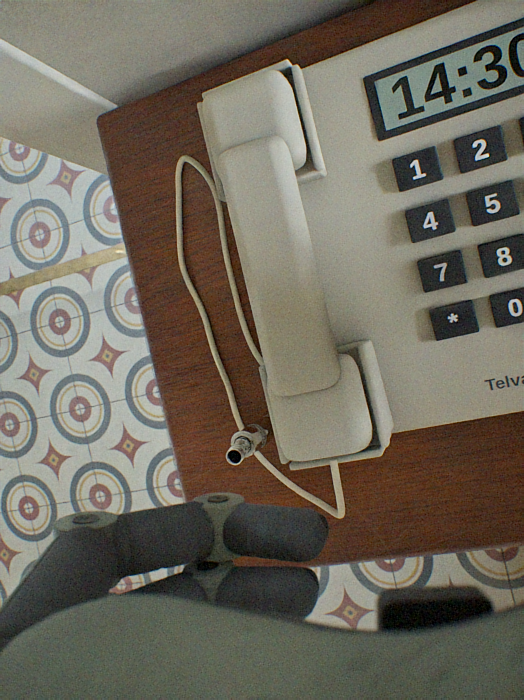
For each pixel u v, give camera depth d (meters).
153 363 0.415
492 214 0.295
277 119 0.282
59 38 0.339
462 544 0.356
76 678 0.072
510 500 0.346
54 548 0.134
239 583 0.157
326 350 0.272
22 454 1.402
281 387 0.279
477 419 0.349
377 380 0.319
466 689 0.053
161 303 0.409
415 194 0.306
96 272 1.308
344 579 1.174
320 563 0.385
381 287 0.322
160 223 0.405
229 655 0.067
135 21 0.340
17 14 0.310
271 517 0.159
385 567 1.147
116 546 0.149
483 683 0.053
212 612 0.076
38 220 1.347
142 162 0.407
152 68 0.398
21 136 0.444
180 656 0.068
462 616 0.076
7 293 1.385
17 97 0.379
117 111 0.411
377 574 1.153
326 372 0.272
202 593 0.156
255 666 0.064
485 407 0.323
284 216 0.273
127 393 1.303
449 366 0.323
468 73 0.285
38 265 1.355
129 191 0.411
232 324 0.393
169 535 0.155
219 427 0.401
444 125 0.295
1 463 1.424
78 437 1.350
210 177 0.389
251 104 0.285
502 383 0.317
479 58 0.282
